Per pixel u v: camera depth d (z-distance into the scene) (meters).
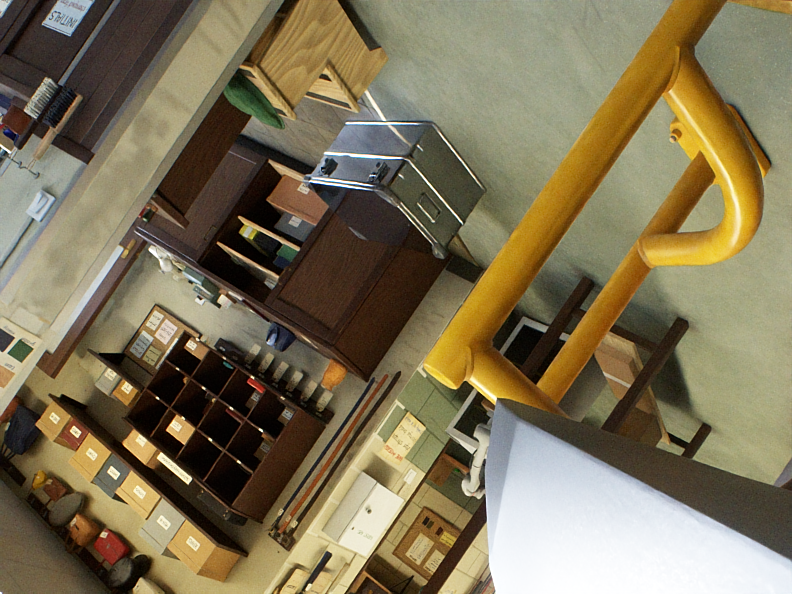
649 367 3.171
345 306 4.004
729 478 0.051
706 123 1.385
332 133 3.763
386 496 4.357
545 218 1.299
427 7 2.306
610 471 0.050
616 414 3.173
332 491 4.207
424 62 2.606
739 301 2.740
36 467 5.248
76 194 2.188
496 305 1.304
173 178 2.880
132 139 2.228
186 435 4.426
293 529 4.179
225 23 2.257
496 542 0.079
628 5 1.795
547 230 1.302
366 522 4.340
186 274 4.716
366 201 3.203
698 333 3.204
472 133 2.853
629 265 1.990
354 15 2.615
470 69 2.467
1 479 5.362
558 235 1.319
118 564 4.504
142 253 5.415
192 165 2.909
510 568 0.074
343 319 3.975
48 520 5.029
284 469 4.262
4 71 2.611
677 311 3.138
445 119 2.886
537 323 4.395
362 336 4.100
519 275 1.305
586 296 3.428
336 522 4.276
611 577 0.051
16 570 4.143
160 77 2.196
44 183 2.238
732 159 1.434
